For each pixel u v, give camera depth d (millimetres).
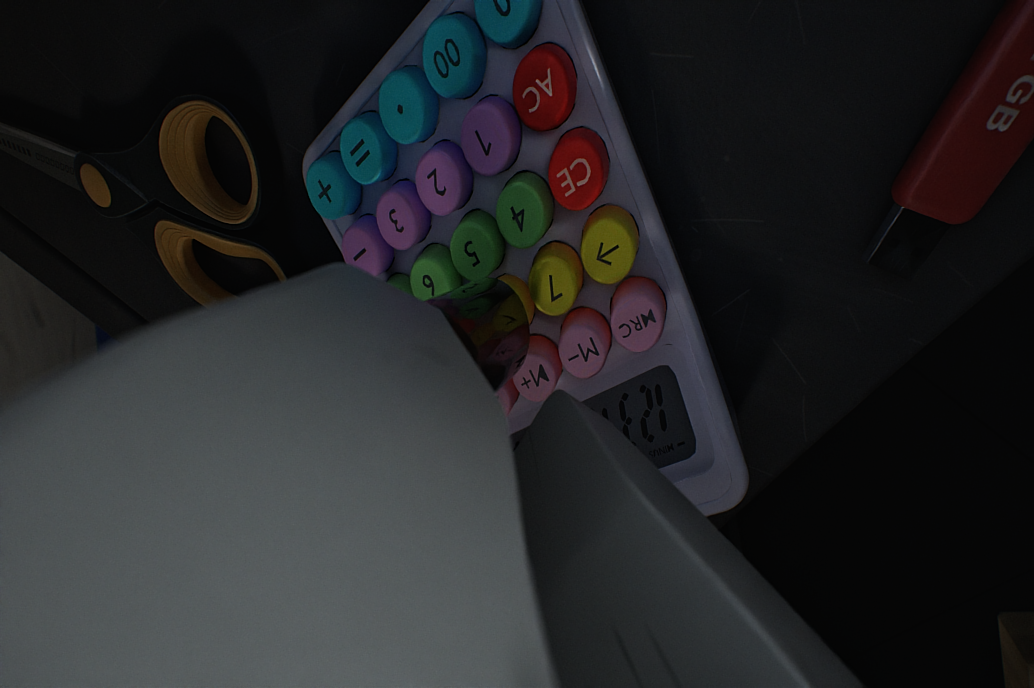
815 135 123
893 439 992
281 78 165
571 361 149
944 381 918
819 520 1121
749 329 148
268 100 171
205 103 165
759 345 149
